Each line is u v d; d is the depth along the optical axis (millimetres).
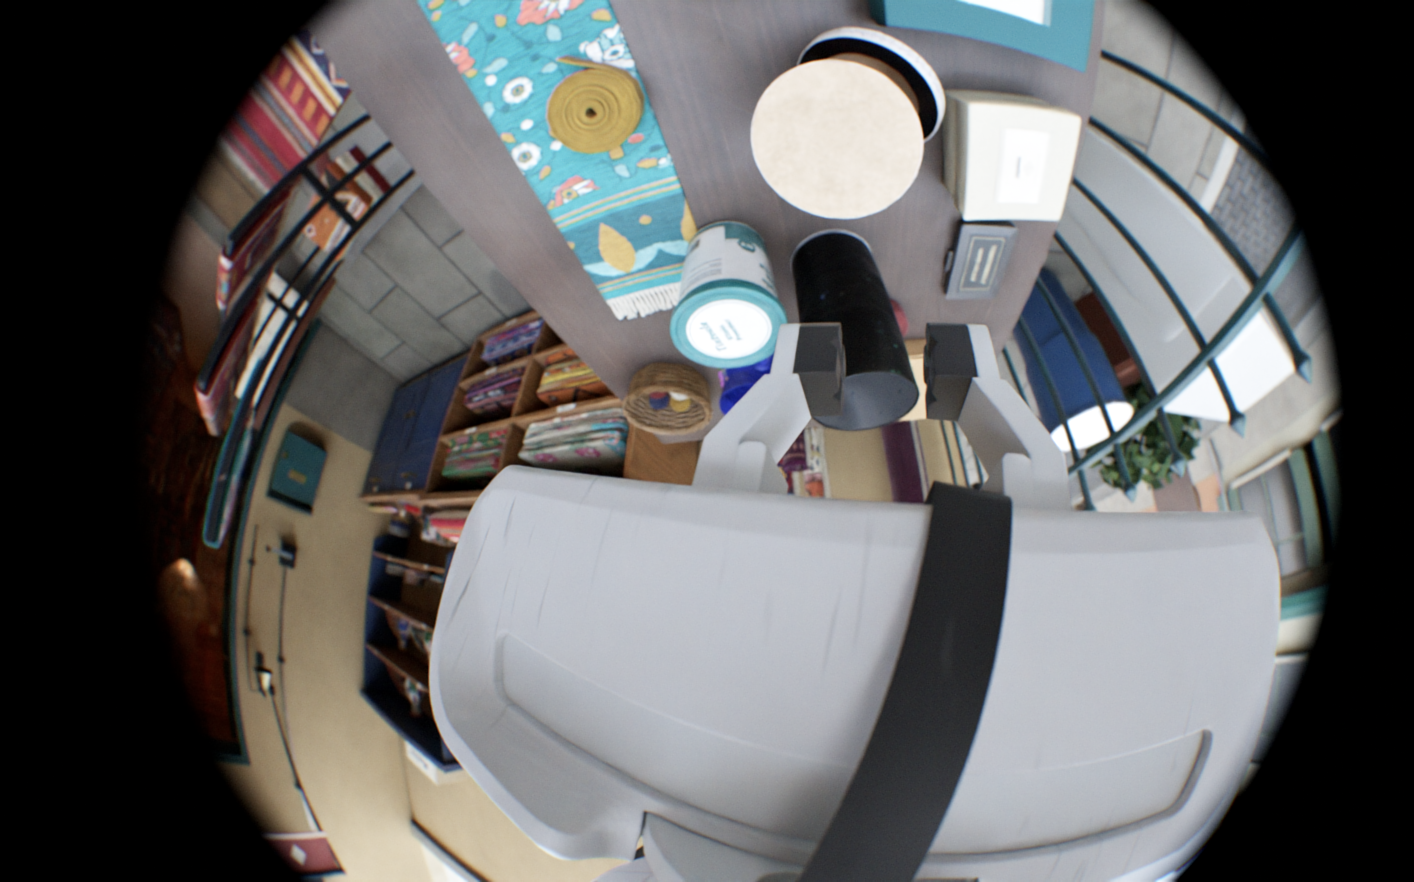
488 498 79
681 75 190
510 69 148
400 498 1230
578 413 1033
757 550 53
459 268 1102
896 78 156
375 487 1353
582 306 446
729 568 53
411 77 109
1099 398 346
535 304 431
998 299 402
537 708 54
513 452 1064
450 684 54
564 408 1018
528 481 78
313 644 839
